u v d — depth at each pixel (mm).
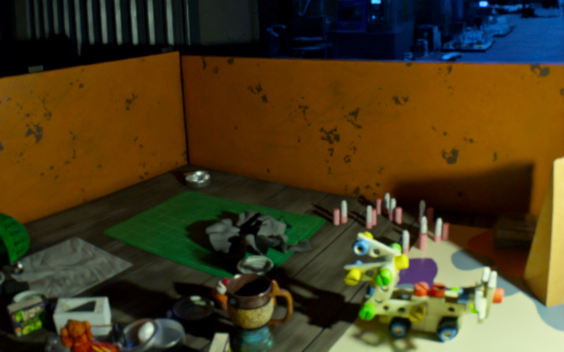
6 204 1410
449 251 1168
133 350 809
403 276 1080
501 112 1319
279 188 1780
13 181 1441
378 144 1578
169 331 911
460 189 1408
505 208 1315
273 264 1209
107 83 1787
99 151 1745
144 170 1925
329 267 1174
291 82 1771
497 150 1330
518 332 774
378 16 11116
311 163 1745
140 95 1920
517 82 1285
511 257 1067
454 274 1047
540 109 1244
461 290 749
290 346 852
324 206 1582
